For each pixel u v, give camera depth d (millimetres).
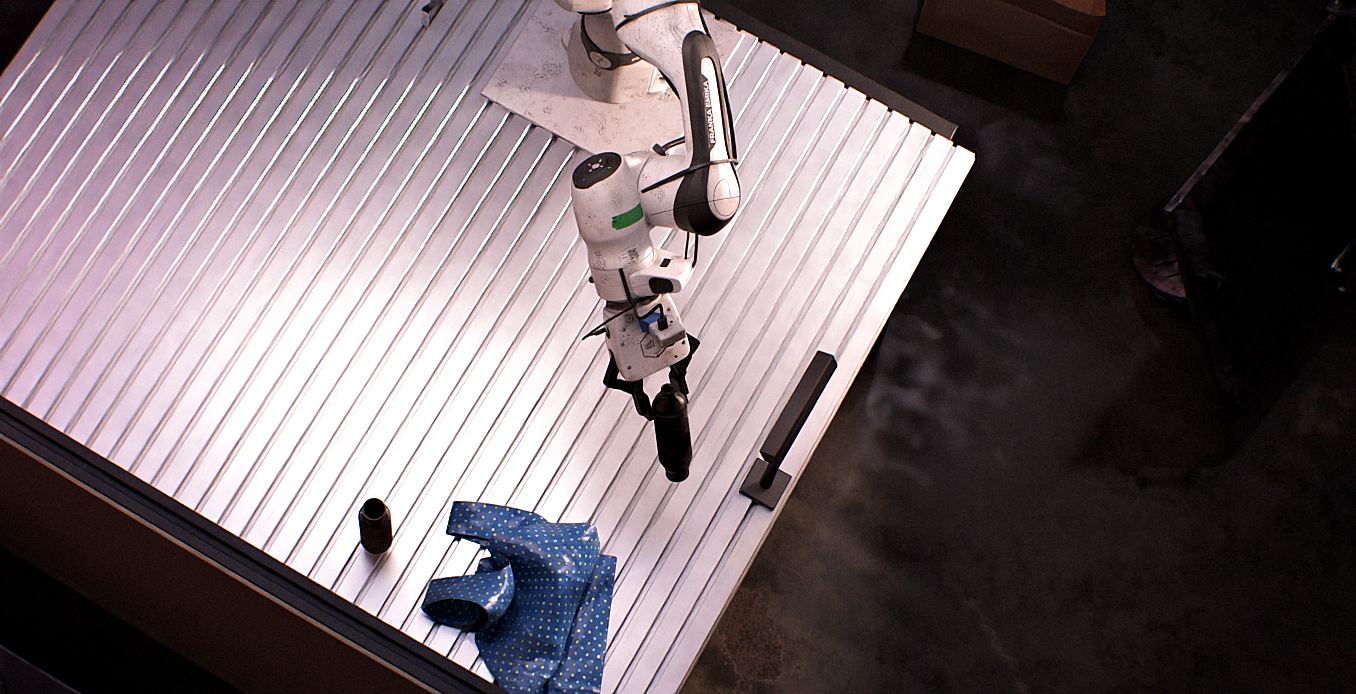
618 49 3605
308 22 3755
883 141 3776
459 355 3593
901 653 4227
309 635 2808
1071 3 4699
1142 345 4467
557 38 3774
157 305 3575
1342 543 4372
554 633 3420
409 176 3684
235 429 3522
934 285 4468
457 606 3463
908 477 4337
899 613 4251
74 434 3496
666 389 3173
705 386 3612
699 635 3484
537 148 3717
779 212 3718
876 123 3785
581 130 3725
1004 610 4270
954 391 4401
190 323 3571
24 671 3214
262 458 3524
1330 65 4053
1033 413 4401
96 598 3893
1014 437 4382
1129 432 4406
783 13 4630
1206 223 3944
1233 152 3955
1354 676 4288
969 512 4326
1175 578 4320
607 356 3614
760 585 4245
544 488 3536
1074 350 4450
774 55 3809
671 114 3748
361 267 3625
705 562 3521
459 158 3700
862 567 4273
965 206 4528
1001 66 4636
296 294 3601
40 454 2772
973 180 4548
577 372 3601
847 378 3637
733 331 3659
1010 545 4312
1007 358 4432
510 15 3790
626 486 3549
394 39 3758
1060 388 4422
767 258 3691
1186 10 4721
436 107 3725
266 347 3569
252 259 3614
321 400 3550
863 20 4641
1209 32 4709
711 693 4172
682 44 3023
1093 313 4479
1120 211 4556
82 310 3561
